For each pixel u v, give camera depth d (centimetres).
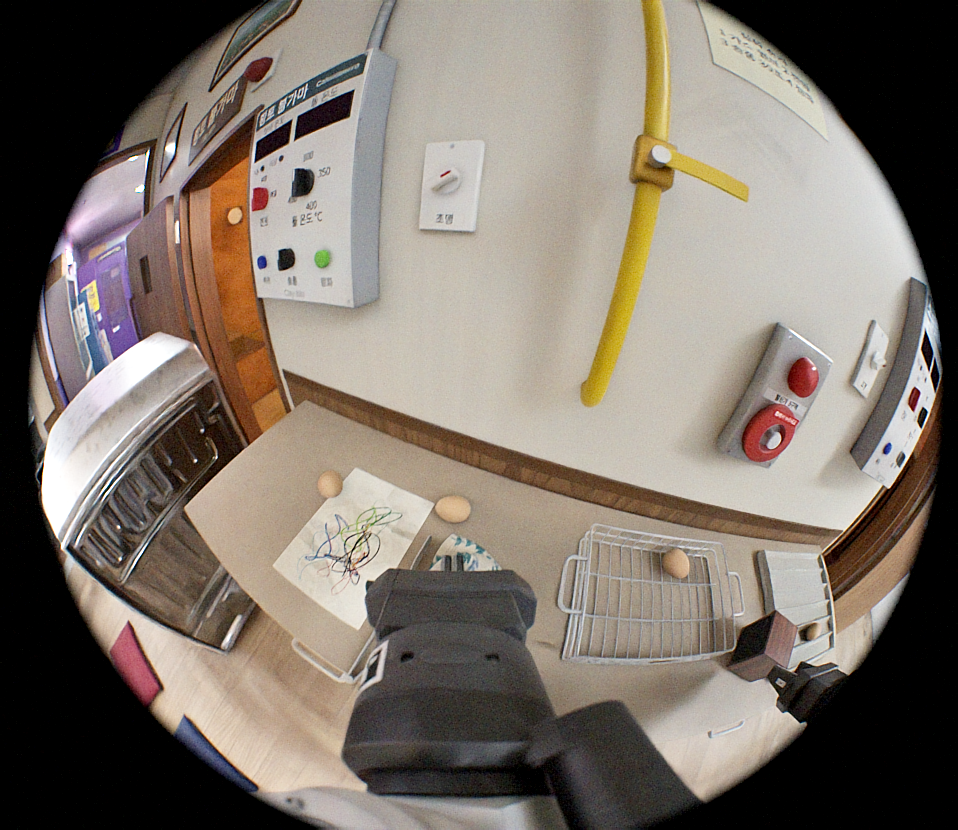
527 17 9.4
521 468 48.2
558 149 21.6
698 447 34.3
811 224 11.9
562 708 18.7
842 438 20.3
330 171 24.3
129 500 23.9
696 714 12.6
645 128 14.1
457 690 5.9
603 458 41.4
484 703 5.4
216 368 91.0
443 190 26.4
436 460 51.8
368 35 12.5
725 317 24.4
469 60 16.0
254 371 165.8
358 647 23.3
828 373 19.0
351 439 53.1
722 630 23.5
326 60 15.5
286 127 20.4
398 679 6.4
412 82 19.1
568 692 20.6
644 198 18.0
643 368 32.0
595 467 42.9
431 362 42.8
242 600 59.9
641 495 42.2
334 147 22.1
